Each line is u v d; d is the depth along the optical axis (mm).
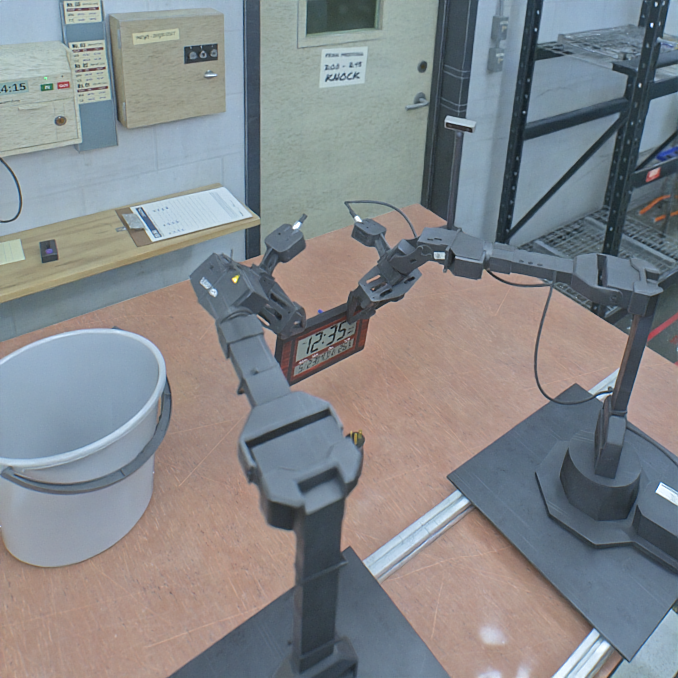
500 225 3113
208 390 1347
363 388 1392
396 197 2946
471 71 2791
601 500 1088
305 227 2635
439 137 2912
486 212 3177
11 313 1800
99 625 924
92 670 873
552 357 1540
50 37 1659
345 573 989
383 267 1113
